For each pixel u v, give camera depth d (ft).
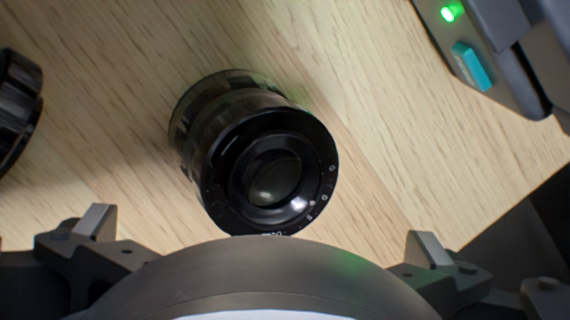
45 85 1.293
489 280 0.744
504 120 1.585
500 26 1.096
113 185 1.382
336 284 0.428
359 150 1.507
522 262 5.699
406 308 0.443
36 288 0.725
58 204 1.363
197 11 1.330
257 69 1.394
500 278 5.685
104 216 0.828
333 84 1.447
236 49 1.371
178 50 1.341
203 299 0.401
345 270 0.456
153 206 1.417
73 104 1.316
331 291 0.416
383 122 1.503
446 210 1.612
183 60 1.349
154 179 1.401
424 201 1.589
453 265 0.770
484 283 0.737
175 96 1.365
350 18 1.416
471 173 1.601
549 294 0.718
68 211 1.372
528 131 1.611
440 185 1.588
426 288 0.658
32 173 1.332
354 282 0.441
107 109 1.336
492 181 1.623
